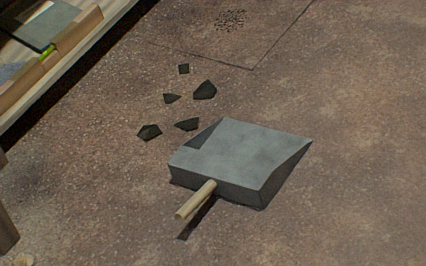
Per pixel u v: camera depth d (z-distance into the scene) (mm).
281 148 2311
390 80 2391
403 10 2568
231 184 2193
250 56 2579
